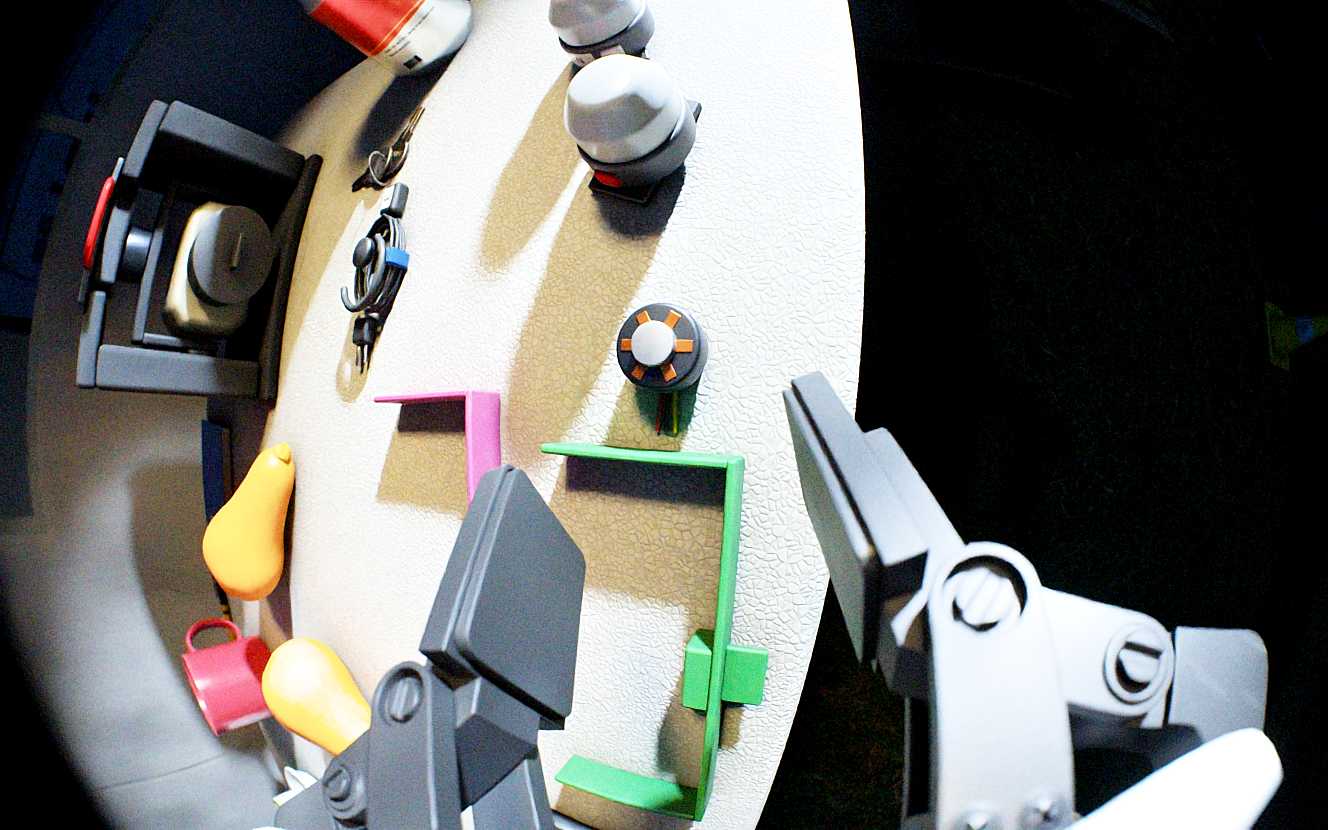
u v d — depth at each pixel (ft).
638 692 0.469
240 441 0.835
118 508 0.724
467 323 0.558
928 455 2.513
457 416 0.557
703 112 0.472
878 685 2.502
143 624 0.729
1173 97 1.544
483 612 0.175
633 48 0.473
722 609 0.387
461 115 0.599
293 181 0.712
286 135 0.902
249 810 0.866
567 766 0.463
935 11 1.954
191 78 0.664
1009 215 2.347
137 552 0.797
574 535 0.498
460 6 0.548
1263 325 1.313
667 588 0.464
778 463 0.436
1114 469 2.054
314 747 0.771
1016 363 2.343
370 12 0.418
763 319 0.445
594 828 0.477
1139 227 1.942
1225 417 1.599
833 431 0.185
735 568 0.426
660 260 0.480
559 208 0.523
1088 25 1.824
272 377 0.724
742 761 0.427
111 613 0.549
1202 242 1.656
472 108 0.592
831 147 0.427
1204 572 1.581
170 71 0.521
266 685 0.461
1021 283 2.331
